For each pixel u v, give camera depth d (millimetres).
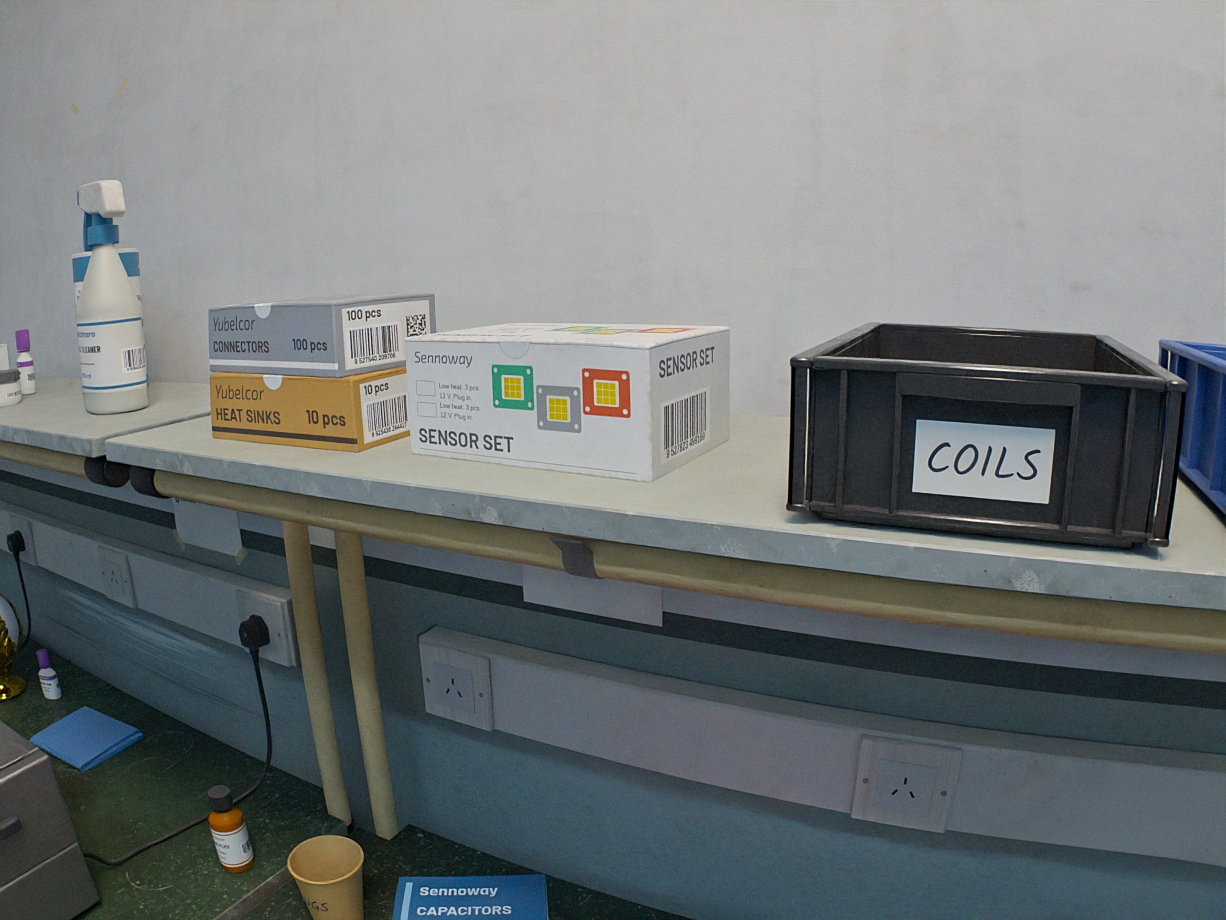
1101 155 502
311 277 872
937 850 661
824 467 357
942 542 329
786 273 636
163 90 945
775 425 586
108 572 1140
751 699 706
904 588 353
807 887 732
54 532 1231
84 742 1025
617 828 825
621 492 424
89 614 1291
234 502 557
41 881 654
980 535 335
